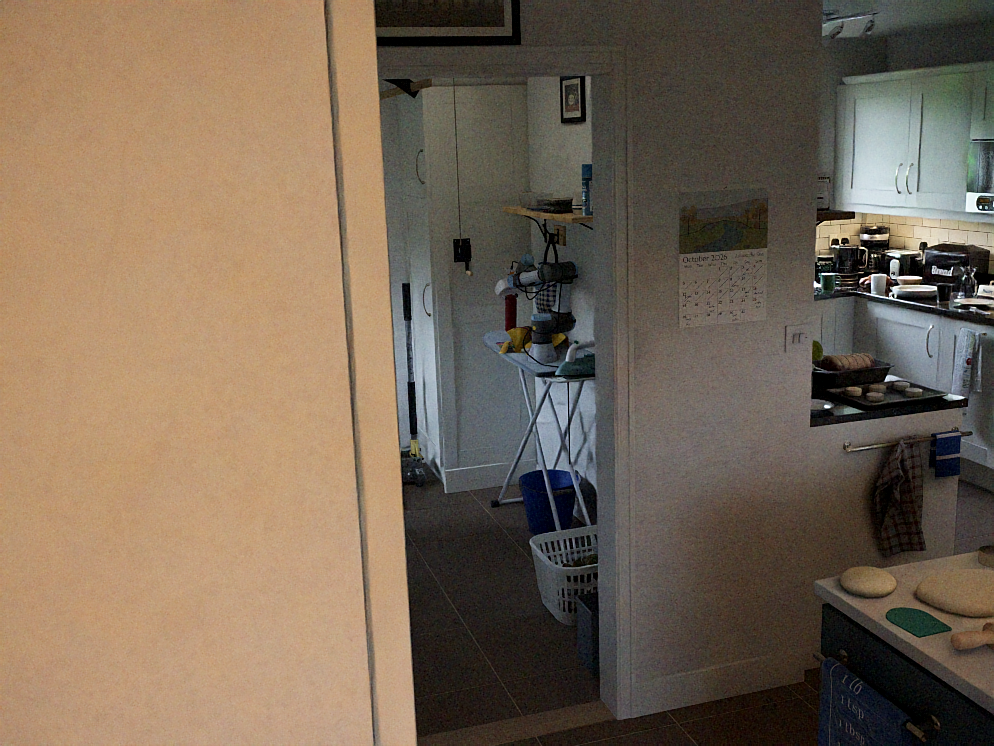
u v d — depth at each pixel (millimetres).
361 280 423
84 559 410
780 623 3448
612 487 3161
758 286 3163
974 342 5134
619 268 3005
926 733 1784
